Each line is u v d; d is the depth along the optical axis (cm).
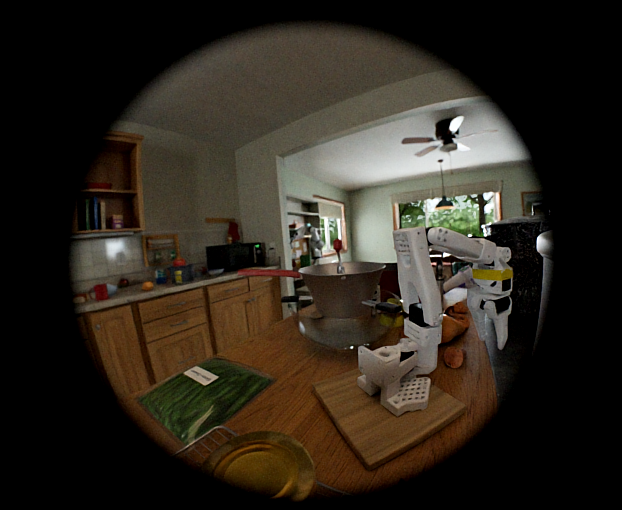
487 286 32.4
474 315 36.4
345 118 184.0
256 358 46.6
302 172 386.0
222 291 185.7
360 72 144.8
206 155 234.6
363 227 564.4
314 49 120.2
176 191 207.2
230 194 263.6
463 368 35.4
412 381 30.3
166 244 198.8
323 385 34.0
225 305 187.9
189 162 217.8
